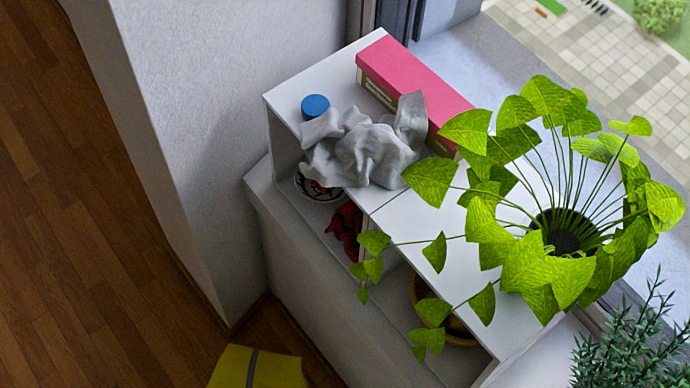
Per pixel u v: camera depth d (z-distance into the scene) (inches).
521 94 35.46
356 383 66.51
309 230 52.47
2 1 102.60
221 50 42.04
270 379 60.20
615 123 32.09
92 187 85.04
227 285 65.97
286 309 75.72
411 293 46.76
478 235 30.27
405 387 48.13
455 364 46.73
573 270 29.89
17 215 82.54
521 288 29.73
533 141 34.05
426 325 46.95
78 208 83.37
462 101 41.27
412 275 47.47
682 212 32.51
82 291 77.58
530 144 32.43
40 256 79.71
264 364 60.86
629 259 30.79
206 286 68.83
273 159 50.99
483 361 46.88
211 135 47.06
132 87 38.79
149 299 77.40
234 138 50.12
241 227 60.73
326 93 44.82
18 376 71.87
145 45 35.66
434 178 32.11
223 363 61.08
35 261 79.34
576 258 30.28
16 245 80.35
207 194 51.61
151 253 80.49
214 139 47.73
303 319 71.01
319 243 51.91
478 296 35.19
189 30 38.13
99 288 77.87
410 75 42.23
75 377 72.18
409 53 43.20
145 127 43.10
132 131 50.20
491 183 33.33
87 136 89.17
